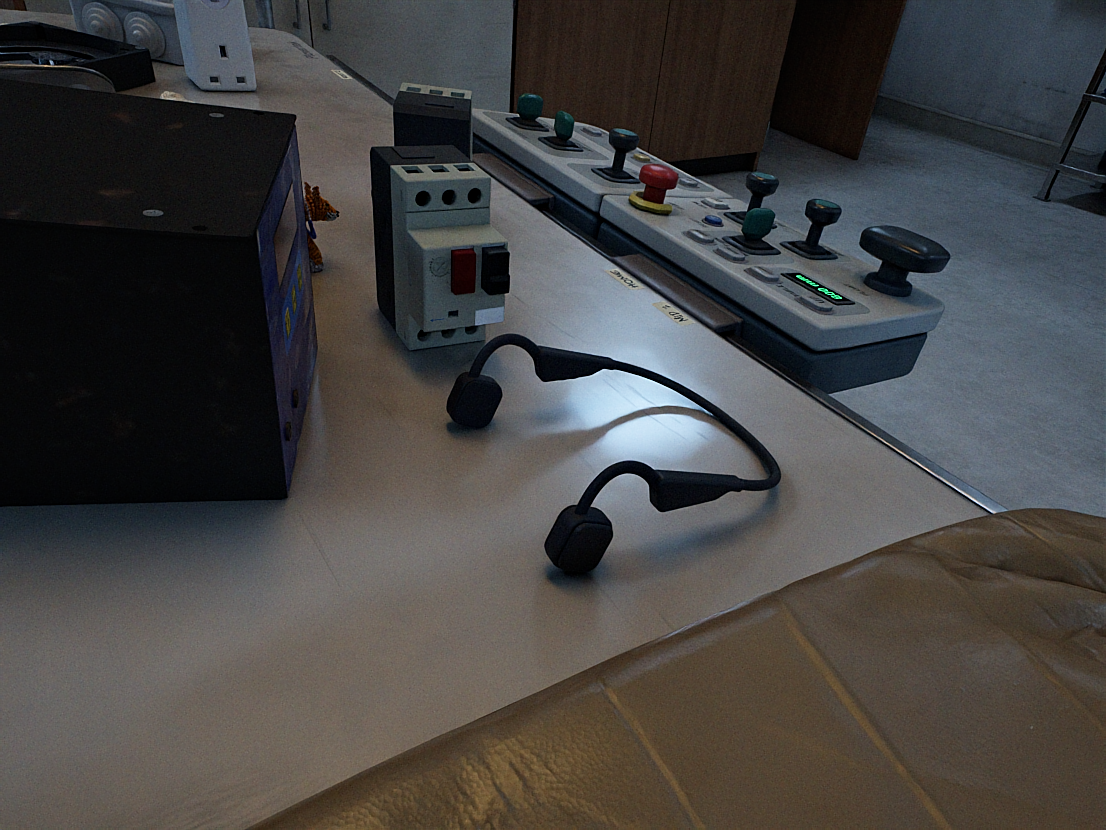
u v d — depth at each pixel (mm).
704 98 3317
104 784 247
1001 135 4149
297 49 991
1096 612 235
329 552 328
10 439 319
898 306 577
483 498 363
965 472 1914
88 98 375
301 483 360
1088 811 180
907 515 385
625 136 709
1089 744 197
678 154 3383
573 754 177
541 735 179
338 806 162
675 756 182
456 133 529
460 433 402
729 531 362
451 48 2704
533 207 674
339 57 2549
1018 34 4017
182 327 305
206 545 325
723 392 460
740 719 190
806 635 209
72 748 255
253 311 305
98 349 305
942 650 212
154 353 309
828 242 3051
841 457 419
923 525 380
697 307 577
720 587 333
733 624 211
